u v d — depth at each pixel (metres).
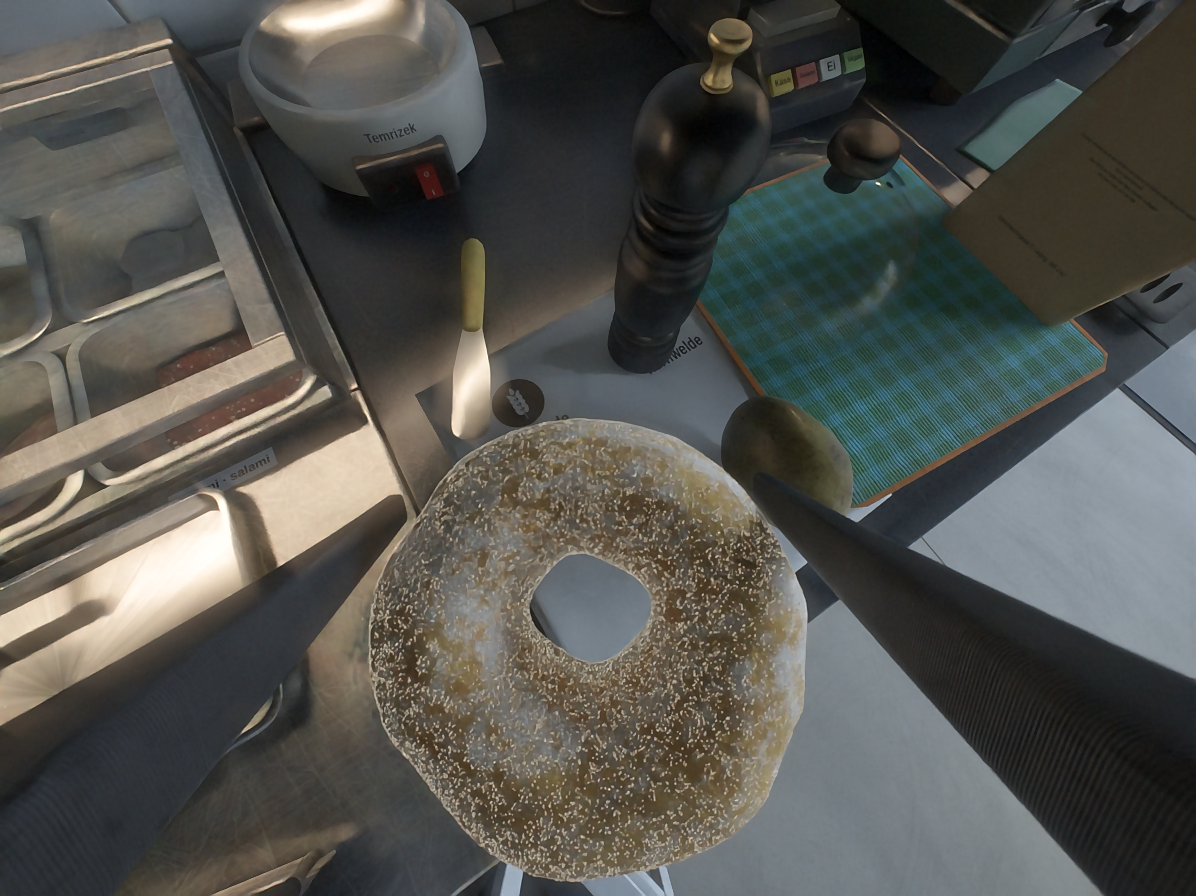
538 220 0.361
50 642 0.241
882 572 0.056
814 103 0.381
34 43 0.322
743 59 0.367
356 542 0.077
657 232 0.181
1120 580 1.123
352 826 0.216
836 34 0.368
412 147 0.311
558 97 0.417
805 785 0.951
